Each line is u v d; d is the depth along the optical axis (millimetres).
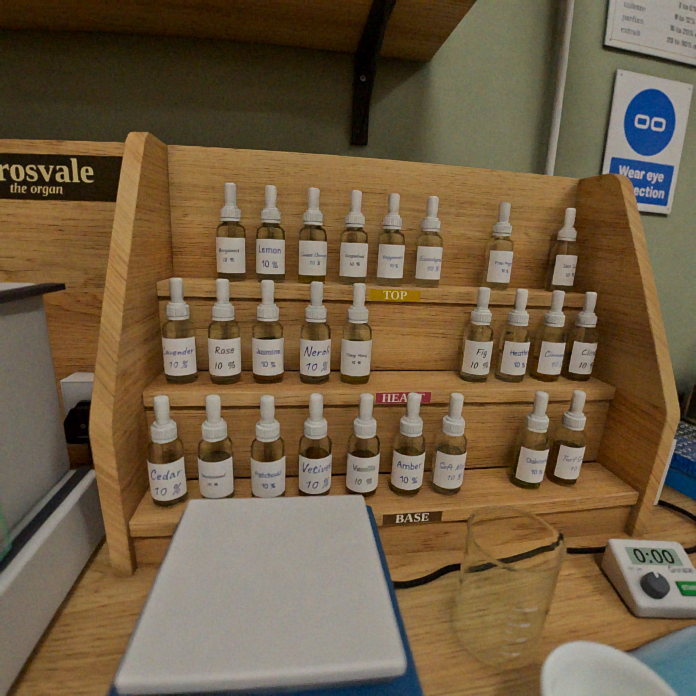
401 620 233
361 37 490
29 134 512
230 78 530
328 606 213
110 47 499
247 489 391
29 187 417
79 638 280
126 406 333
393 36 488
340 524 280
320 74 544
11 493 280
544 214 509
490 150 605
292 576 233
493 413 433
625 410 431
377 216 480
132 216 343
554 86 592
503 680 267
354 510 296
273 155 446
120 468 320
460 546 395
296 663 181
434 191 482
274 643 190
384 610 212
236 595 217
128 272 335
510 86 583
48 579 281
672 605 311
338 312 444
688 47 595
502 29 560
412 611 323
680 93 613
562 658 214
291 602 215
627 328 429
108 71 506
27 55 486
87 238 440
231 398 382
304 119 557
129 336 339
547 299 472
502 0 549
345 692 190
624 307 433
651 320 400
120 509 322
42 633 271
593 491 409
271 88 541
